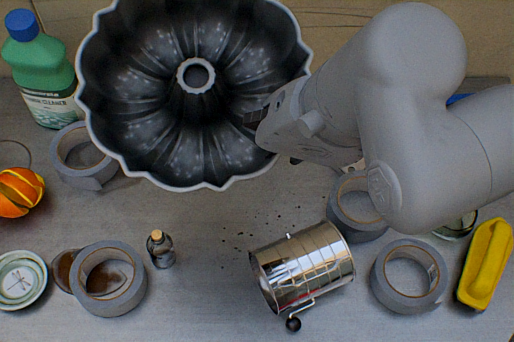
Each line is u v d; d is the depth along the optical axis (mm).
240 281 981
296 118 530
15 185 971
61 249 1001
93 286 971
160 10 757
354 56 422
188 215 1035
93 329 939
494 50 1141
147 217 1032
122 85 767
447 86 405
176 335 938
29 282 964
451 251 1014
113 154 662
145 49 773
